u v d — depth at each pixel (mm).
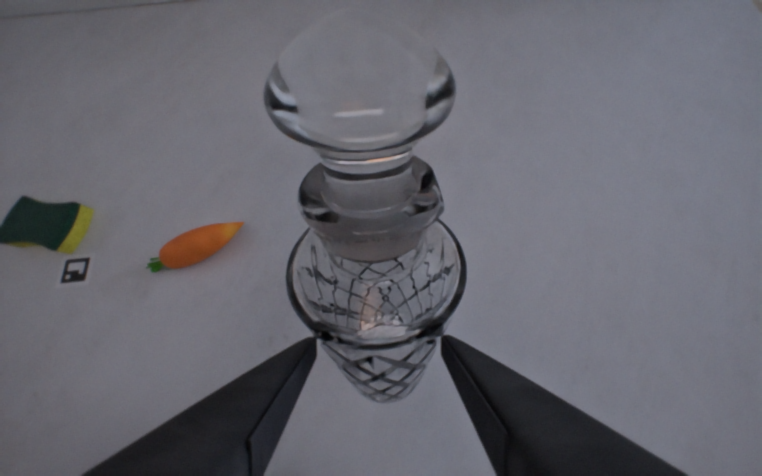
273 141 432
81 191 411
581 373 323
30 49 504
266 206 398
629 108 440
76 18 528
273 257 374
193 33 510
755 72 458
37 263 377
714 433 303
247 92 464
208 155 426
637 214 384
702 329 336
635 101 444
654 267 360
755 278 354
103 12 532
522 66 471
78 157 430
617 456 65
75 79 480
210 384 327
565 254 368
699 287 351
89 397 325
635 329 337
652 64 467
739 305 344
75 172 421
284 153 425
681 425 306
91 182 415
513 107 444
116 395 325
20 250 383
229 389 95
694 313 342
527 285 356
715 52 473
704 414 308
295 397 109
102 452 307
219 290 361
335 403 318
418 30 502
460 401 317
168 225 391
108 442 310
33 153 433
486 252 371
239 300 357
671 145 417
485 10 515
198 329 346
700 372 321
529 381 100
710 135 421
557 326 340
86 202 405
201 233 341
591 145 420
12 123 452
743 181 396
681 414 309
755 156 409
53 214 369
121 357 338
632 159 411
